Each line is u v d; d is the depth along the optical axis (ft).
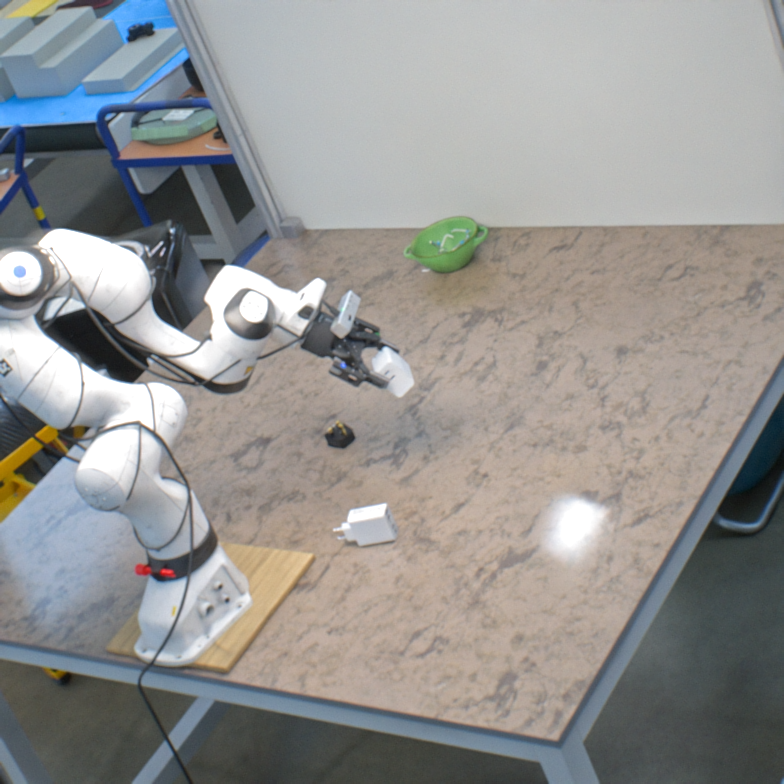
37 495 12.544
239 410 12.551
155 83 18.859
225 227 19.678
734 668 13.114
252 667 10.190
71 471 12.653
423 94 13.123
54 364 10.203
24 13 22.477
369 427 11.808
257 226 20.099
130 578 11.326
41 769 12.342
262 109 14.045
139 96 20.049
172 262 14.210
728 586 13.846
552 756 9.062
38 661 11.258
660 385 11.076
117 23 20.878
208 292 10.864
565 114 12.557
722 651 13.297
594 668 9.238
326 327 10.893
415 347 12.435
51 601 11.417
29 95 19.805
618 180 12.628
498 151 13.047
